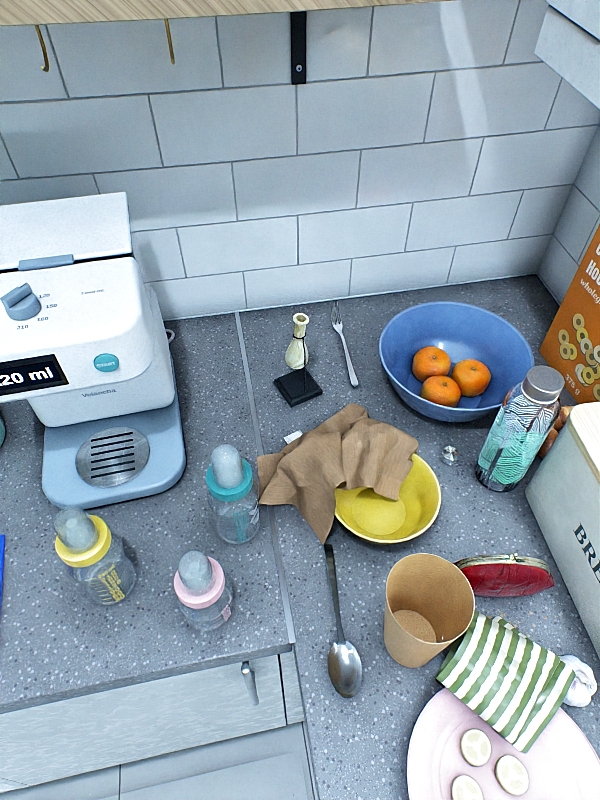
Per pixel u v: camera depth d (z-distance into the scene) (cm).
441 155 88.9
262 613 69.6
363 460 74.8
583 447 63.9
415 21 73.7
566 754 59.7
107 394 80.0
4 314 59.4
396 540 68.9
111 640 67.6
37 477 82.1
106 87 72.7
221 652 66.7
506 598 70.9
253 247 95.2
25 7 48.1
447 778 58.6
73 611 69.8
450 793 57.8
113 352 60.0
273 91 76.8
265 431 87.4
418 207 95.4
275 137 81.6
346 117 81.4
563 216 102.0
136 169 81.4
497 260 108.2
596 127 90.6
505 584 66.1
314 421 88.7
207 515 78.1
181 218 88.6
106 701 85.0
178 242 91.7
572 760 59.2
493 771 59.0
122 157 79.7
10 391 60.5
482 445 85.8
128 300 60.9
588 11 45.6
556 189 98.2
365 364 96.7
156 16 50.2
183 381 94.0
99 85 72.4
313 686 64.4
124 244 66.7
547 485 73.2
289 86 76.7
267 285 102.0
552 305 106.5
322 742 61.0
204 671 83.2
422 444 85.9
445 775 58.7
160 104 75.4
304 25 71.1
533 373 66.4
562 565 71.8
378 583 72.0
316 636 67.9
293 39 72.1
